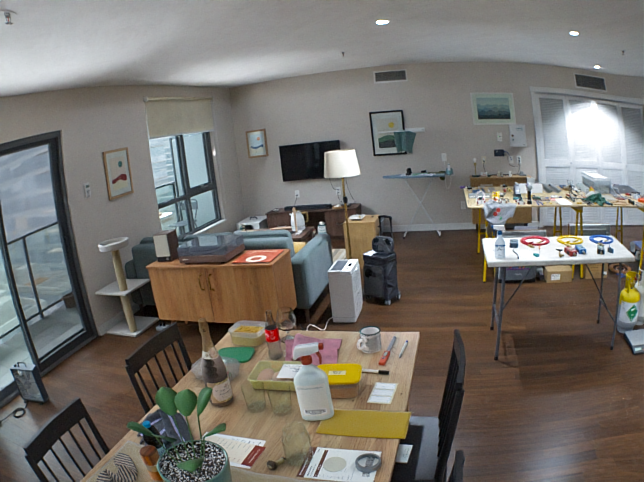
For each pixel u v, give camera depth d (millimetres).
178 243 4117
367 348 1781
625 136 5233
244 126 6934
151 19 2211
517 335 3192
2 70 2014
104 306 4144
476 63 5685
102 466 1147
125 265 4319
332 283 3791
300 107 6605
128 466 1150
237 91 6789
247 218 7185
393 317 3850
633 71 4403
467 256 5211
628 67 4140
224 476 948
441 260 5185
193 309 3672
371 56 5127
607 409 2011
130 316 3964
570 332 3046
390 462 1144
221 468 994
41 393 2724
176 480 944
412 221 6659
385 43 4250
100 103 3999
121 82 4124
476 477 1860
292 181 6991
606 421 1911
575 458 1733
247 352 1890
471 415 2375
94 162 4001
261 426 1381
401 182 6534
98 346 3795
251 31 3139
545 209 6043
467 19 3038
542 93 5533
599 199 3781
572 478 1599
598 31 2626
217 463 1015
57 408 2705
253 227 6809
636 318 2700
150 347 1799
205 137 6295
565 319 3270
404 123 6263
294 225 5500
